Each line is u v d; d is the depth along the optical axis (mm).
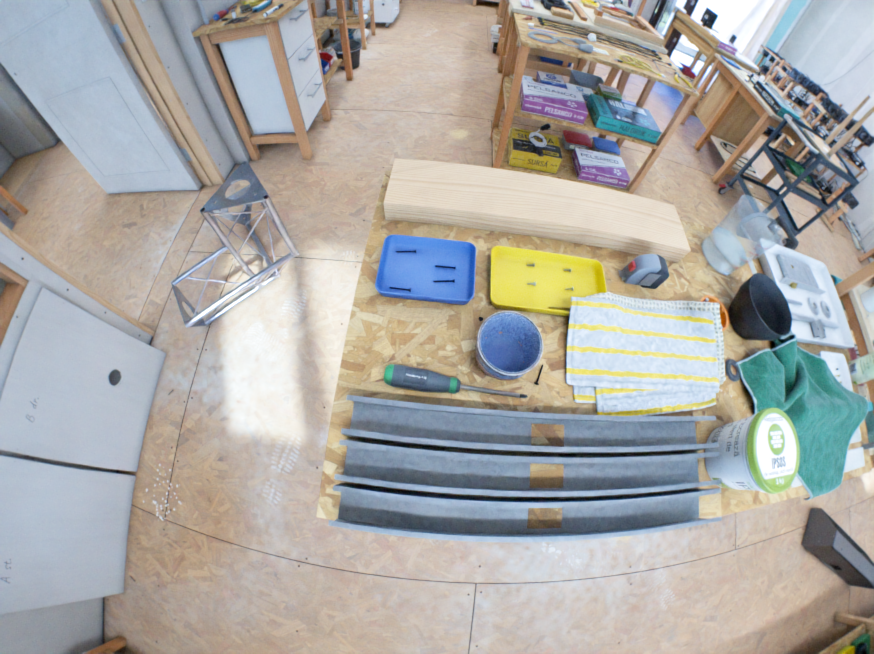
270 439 1145
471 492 362
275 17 967
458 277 533
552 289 533
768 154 1416
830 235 1968
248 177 978
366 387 457
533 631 897
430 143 1842
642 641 852
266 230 1533
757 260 612
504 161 1665
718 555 984
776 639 753
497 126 1793
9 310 558
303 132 1586
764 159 2297
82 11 582
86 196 1652
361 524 369
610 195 580
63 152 1925
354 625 888
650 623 884
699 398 458
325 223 1560
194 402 1173
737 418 454
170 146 1321
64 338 759
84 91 917
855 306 533
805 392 430
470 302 518
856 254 1936
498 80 2241
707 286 564
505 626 907
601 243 569
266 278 1340
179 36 959
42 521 569
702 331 464
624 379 449
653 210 575
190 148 1394
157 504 985
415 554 1013
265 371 1250
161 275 1405
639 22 1245
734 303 513
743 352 508
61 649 473
